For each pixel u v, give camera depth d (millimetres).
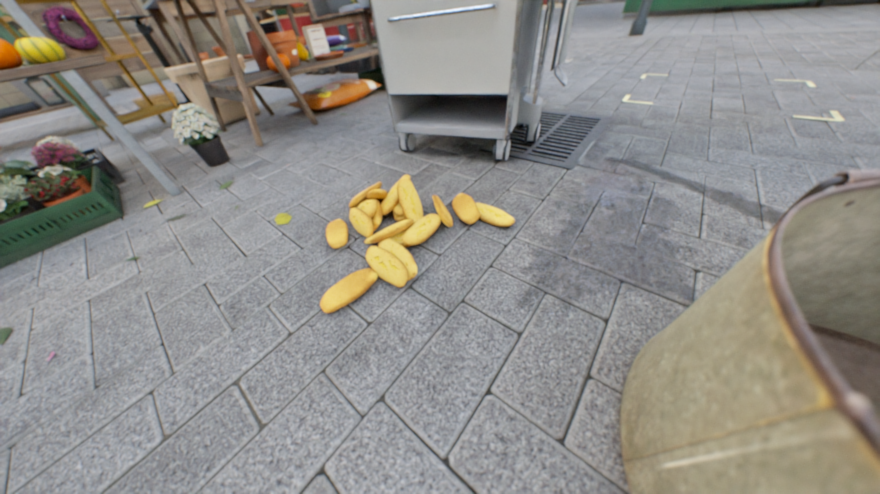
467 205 658
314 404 381
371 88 1797
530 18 715
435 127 873
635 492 248
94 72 2338
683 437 201
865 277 282
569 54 2315
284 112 1800
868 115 875
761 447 142
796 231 250
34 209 810
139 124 2172
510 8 586
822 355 123
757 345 159
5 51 626
